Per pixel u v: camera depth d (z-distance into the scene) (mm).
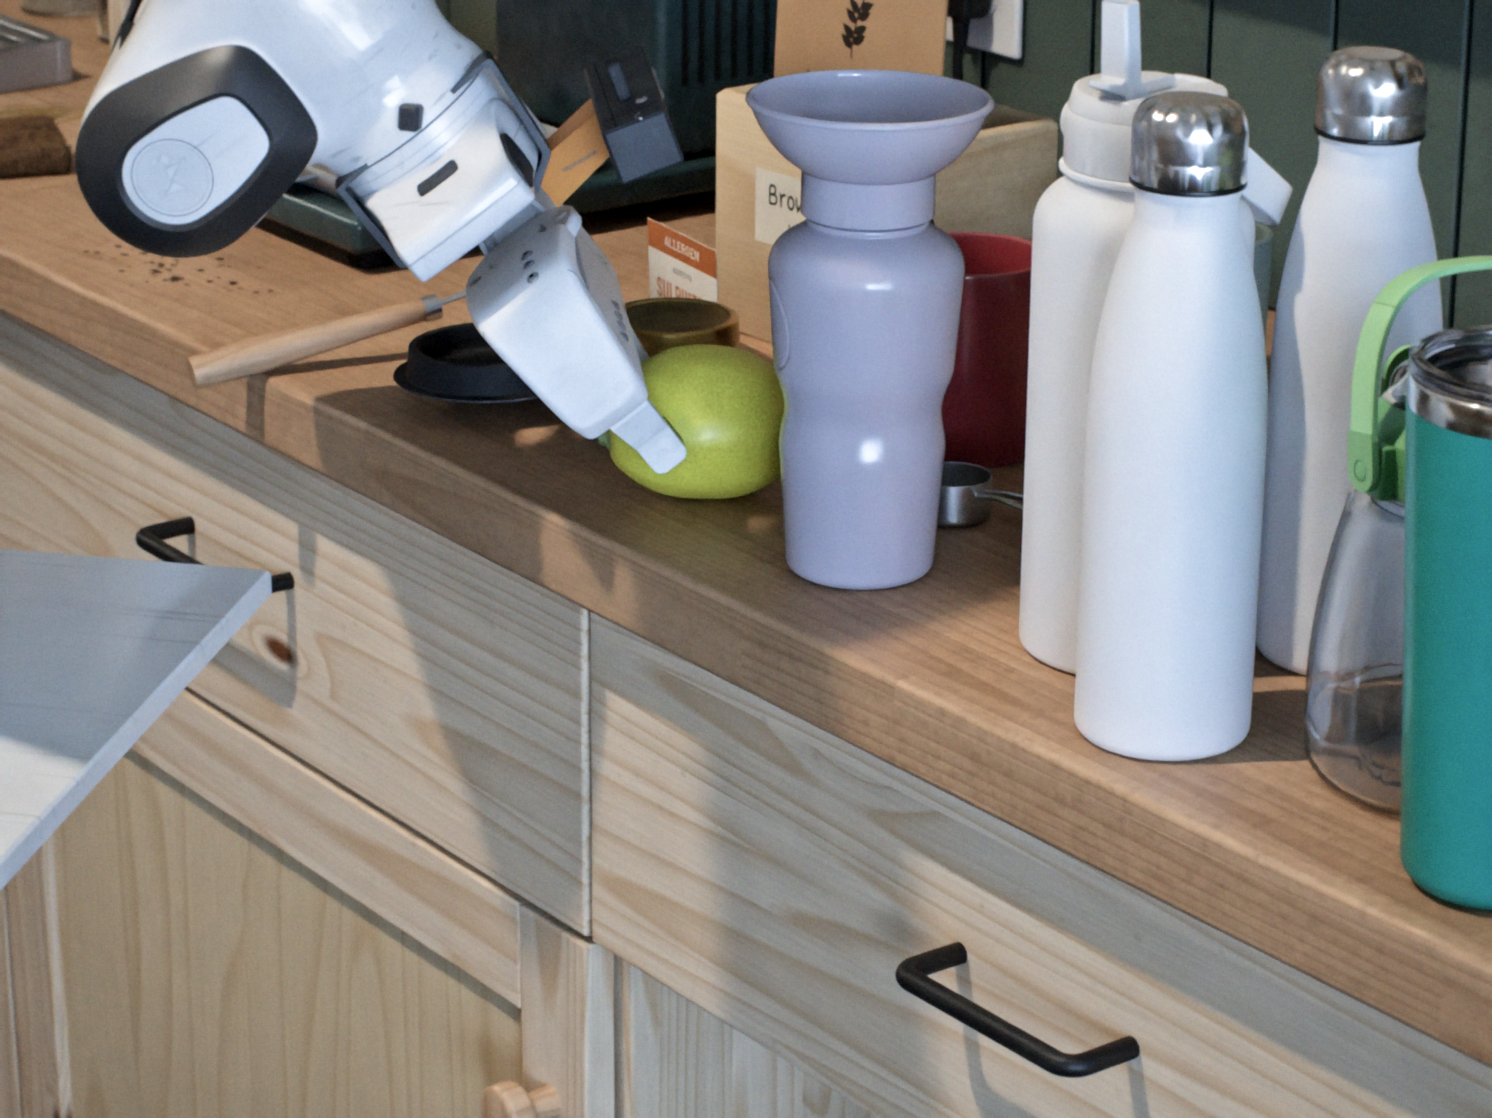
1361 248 1528
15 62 2583
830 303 1629
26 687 1494
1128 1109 1565
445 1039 2042
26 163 2362
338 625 2027
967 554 1730
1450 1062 1403
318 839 2096
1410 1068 1421
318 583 2036
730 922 1778
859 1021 1709
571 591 1775
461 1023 2024
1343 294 1532
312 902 2135
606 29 2275
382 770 2020
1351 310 1533
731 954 1783
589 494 1804
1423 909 1378
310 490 2022
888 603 1670
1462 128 1960
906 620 1651
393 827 2024
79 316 2140
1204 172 1433
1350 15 2005
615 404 1678
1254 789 1481
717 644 1686
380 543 1973
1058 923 1578
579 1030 1910
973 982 1634
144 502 2187
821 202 1632
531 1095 1937
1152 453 1460
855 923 1696
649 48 2243
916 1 1932
